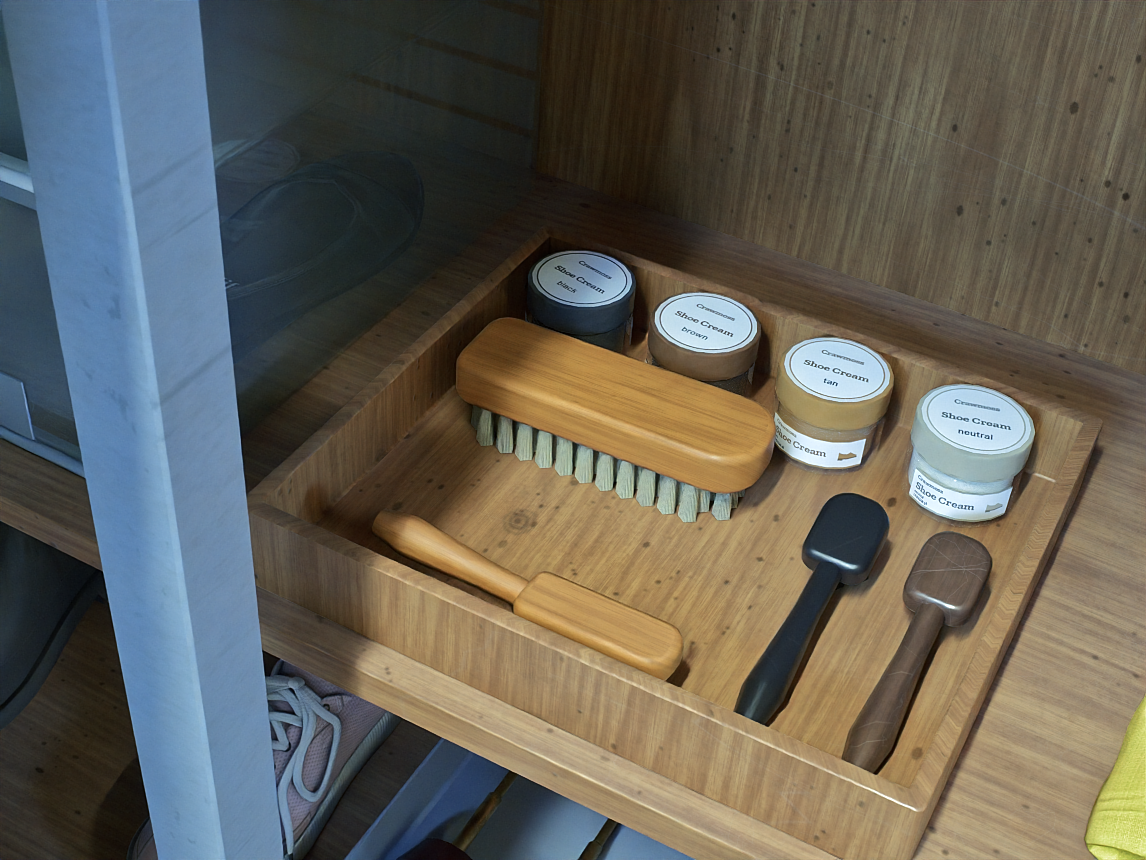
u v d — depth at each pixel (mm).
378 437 727
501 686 628
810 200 876
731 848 587
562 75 912
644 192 929
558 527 706
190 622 498
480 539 697
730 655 652
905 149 830
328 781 1010
